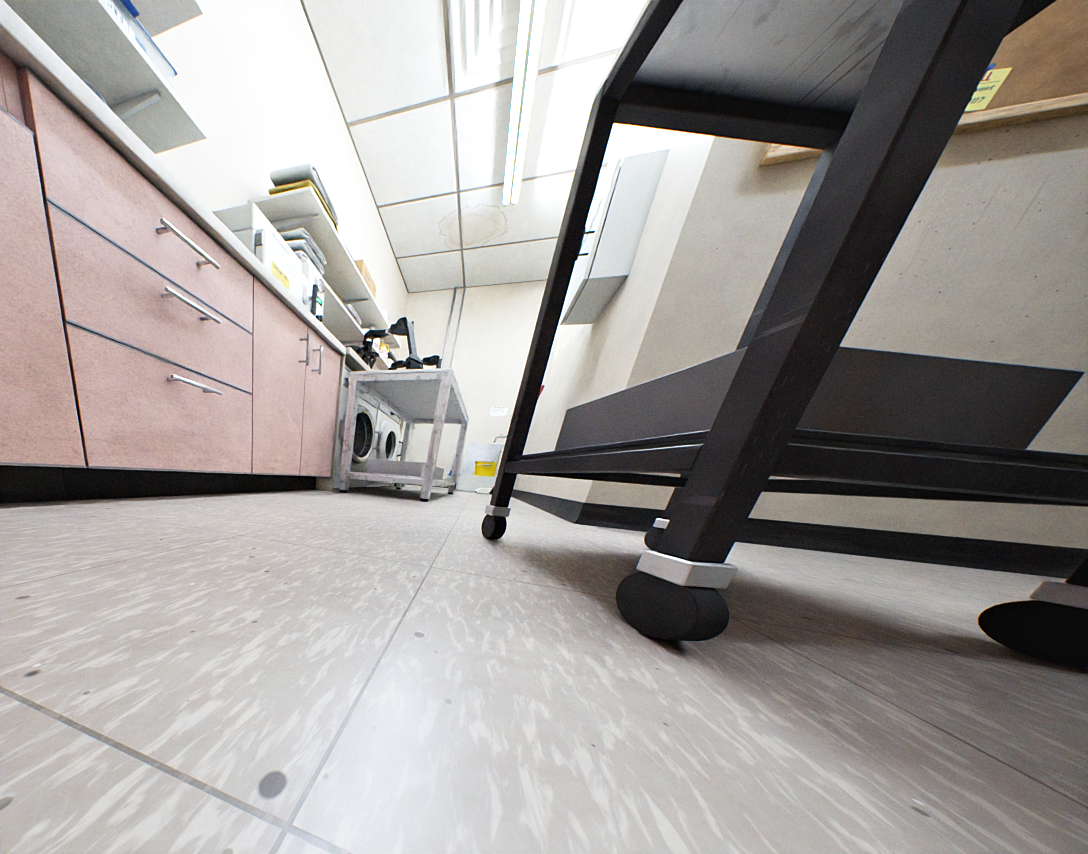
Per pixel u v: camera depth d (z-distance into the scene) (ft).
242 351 2.860
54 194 1.549
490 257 9.623
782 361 0.578
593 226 3.808
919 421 0.822
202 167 3.900
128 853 0.274
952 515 2.439
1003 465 0.641
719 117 1.352
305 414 4.043
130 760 0.358
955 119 0.469
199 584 0.876
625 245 3.487
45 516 1.567
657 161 3.249
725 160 2.344
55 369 1.696
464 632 0.726
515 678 0.569
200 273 2.330
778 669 0.677
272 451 3.583
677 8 1.062
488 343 11.481
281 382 3.462
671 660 0.678
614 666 0.635
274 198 4.423
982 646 0.899
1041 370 0.786
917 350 2.287
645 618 0.791
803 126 1.361
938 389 0.797
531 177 7.045
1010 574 2.294
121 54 2.295
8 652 0.525
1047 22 1.808
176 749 0.376
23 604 0.687
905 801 0.387
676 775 0.397
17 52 1.350
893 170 0.487
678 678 0.612
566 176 6.941
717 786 0.386
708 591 0.698
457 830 0.314
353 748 0.397
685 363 2.704
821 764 0.433
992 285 2.115
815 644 0.819
